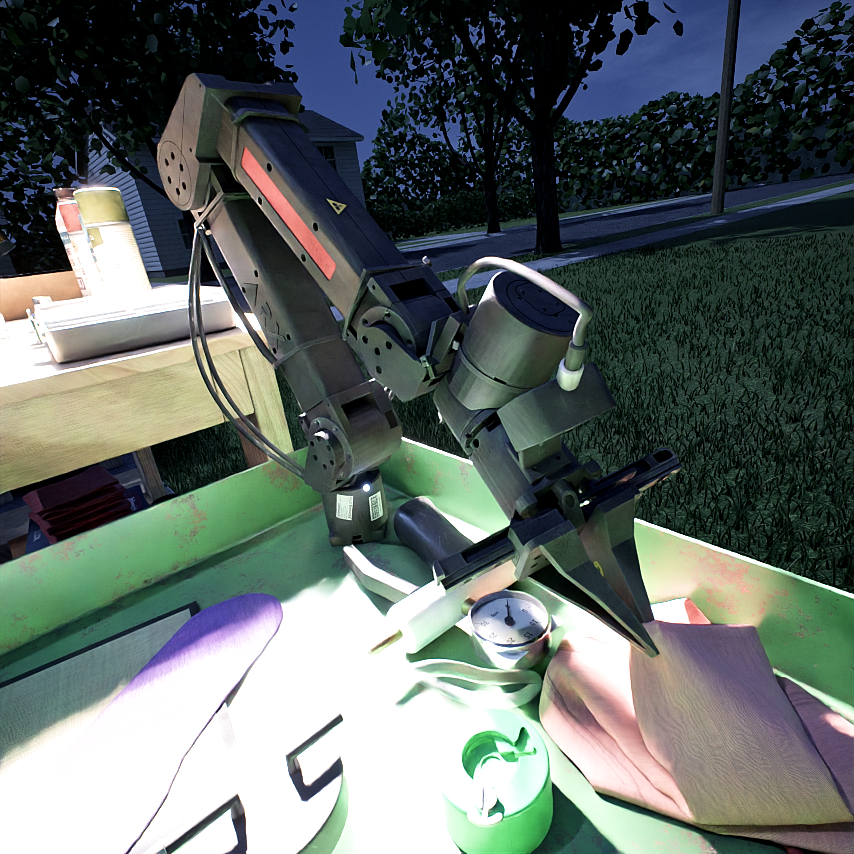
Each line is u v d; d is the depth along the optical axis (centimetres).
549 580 33.2
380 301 37.0
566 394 25.7
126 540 48.1
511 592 37.5
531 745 27.5
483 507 49.5
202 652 40.0
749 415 204.0
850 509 141.3
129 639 42.9
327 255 39.4
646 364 277.4
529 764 26.2
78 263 108.9
